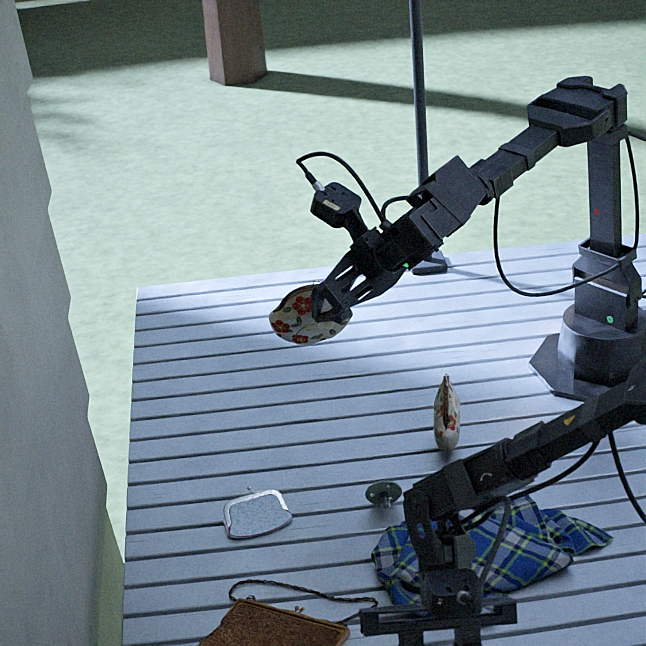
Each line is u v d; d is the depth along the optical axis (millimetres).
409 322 2026
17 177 1369
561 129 1563
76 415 1596
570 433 1151
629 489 1220
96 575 1583
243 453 1744
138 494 1677
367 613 1219
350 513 1612
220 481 1691
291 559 1541
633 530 1537
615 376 1803
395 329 2010
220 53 5586
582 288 1818
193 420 1824
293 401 1853
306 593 1485
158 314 2108
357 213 1527
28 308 1368
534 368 1862
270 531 1587
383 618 1444
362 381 1884
